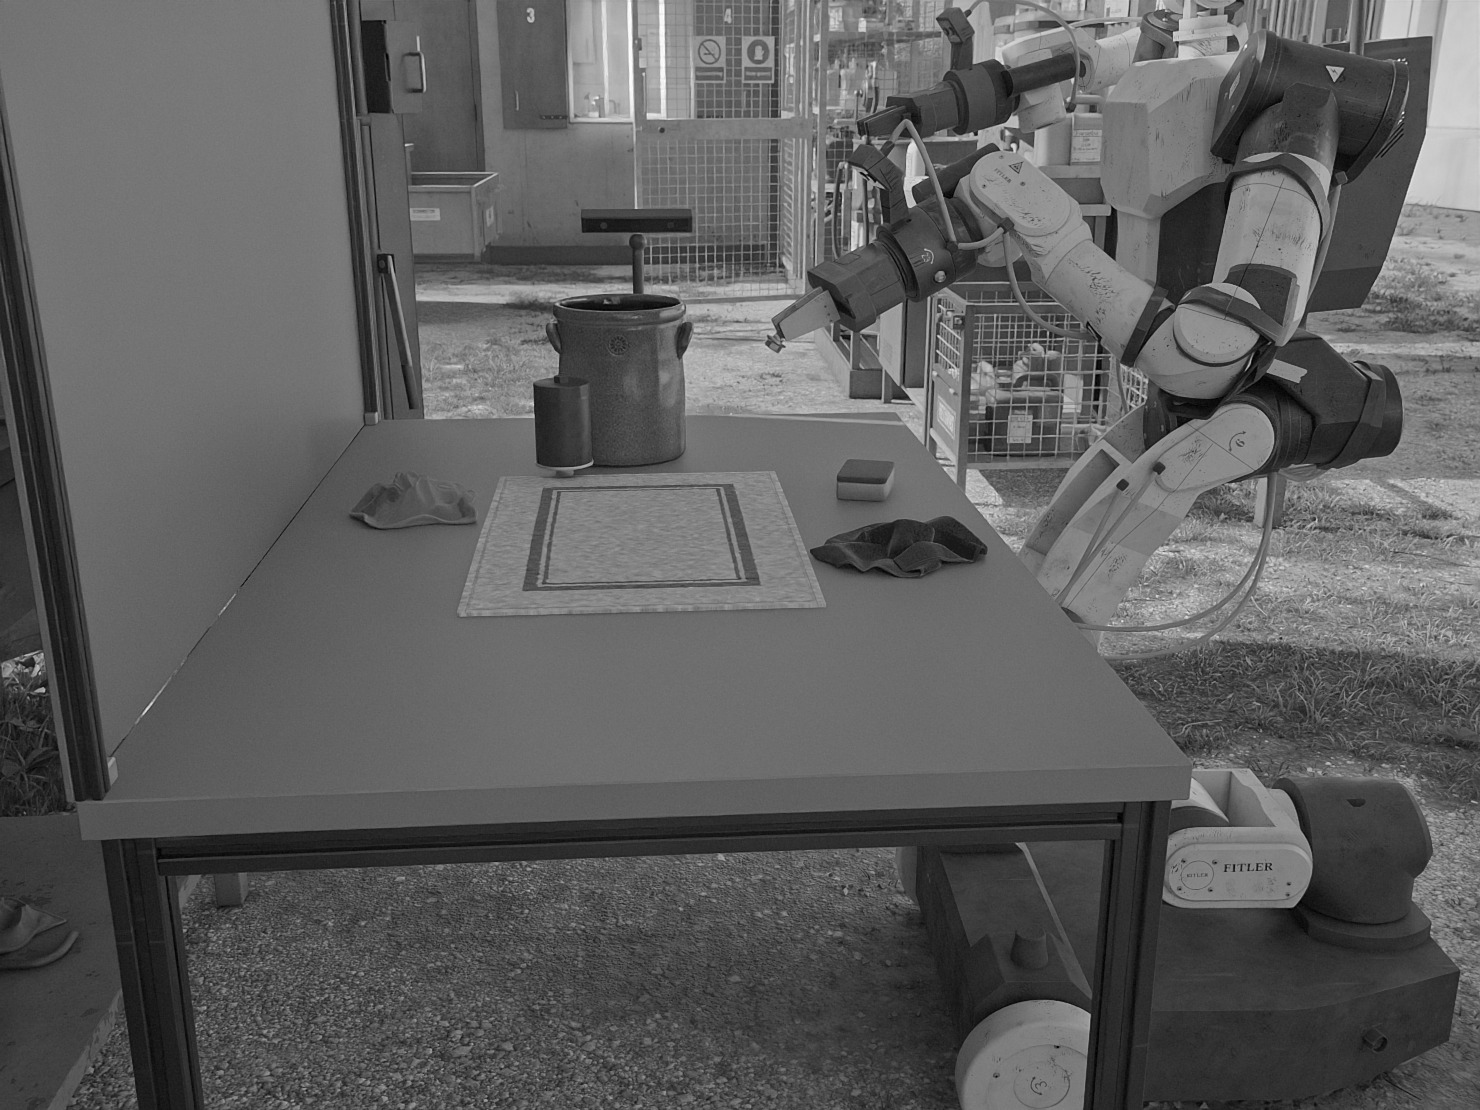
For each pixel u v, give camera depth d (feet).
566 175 33.978
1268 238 4.523
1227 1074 5.921
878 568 5.302
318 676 4.339
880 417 7.718
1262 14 5.773
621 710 4.098
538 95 32.984
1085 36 6.651
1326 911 6.351
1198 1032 5.856
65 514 3.406
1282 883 6.126
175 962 3.825
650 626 4.735
